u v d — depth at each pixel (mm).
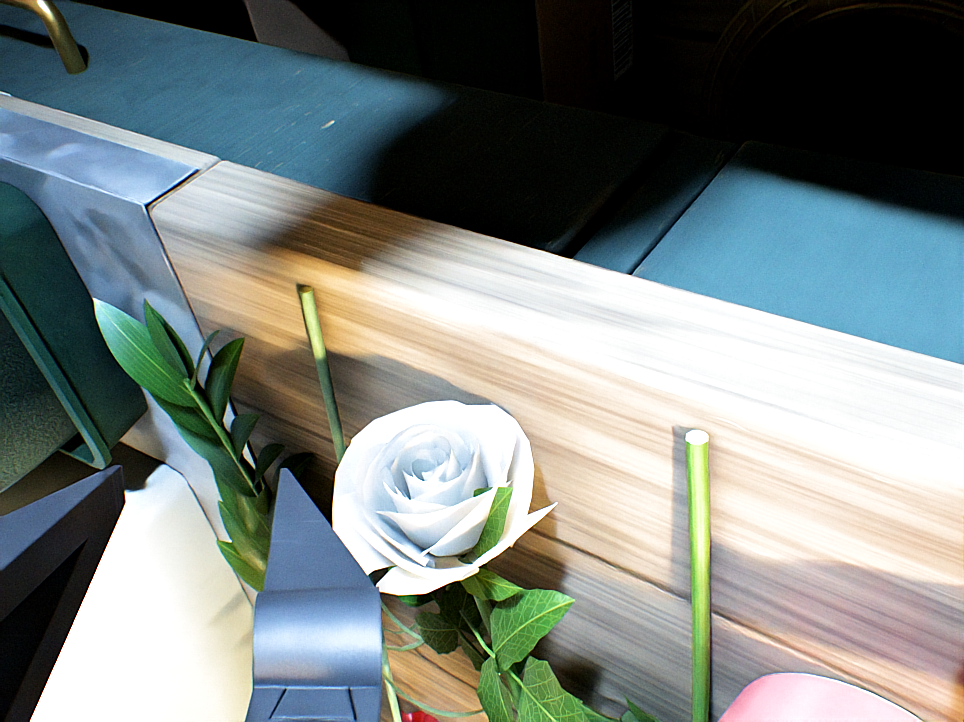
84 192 368
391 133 433
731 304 275
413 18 1060
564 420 290
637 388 262
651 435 272
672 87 1032
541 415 295
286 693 147
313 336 331
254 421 377
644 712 383
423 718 531
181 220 344
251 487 431
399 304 300
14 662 185
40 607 193
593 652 376
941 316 304
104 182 365
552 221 368
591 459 295
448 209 383
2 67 531
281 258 322
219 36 533
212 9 1332
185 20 1311
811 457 242
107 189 361
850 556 258
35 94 502
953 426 232
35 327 404
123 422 456
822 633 286
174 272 373
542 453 308
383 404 345
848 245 335
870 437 233
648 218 370
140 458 515
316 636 148
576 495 313
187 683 547
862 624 273
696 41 986
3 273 387
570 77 899
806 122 935
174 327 401
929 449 228
